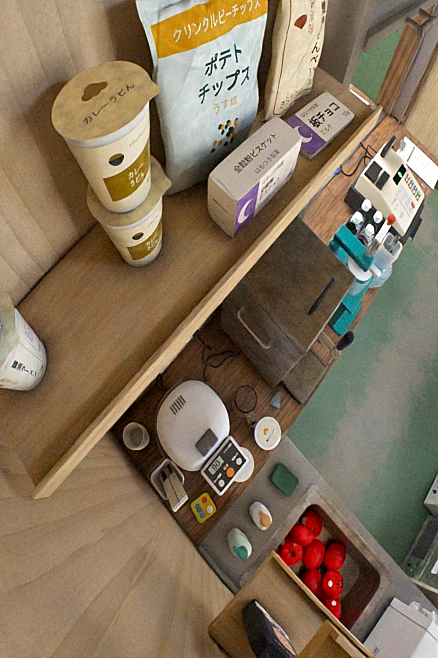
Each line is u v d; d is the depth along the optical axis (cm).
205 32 27.9
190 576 69.9
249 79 36.2
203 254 42.2
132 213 31.9
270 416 114.4
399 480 184.5
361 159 157.8
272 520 101.9
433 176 157.5
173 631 41.0
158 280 40.9
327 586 96.4
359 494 182.9
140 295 40.2
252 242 42.9
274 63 42.0
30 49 22.3
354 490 183.9
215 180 37.8
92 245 42.6
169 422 85.2
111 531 51.2
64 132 22.2
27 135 27.6
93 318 39.1
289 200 45.5
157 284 40.7
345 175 153.7
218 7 27.1
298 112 50.9
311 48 44.7
